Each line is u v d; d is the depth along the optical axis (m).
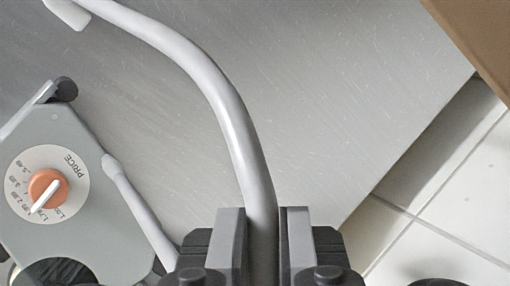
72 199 0.458
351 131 0.561
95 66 0.482
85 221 0.464
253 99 0.527
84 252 0.468
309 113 0.545
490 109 0.612
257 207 0.152
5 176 0.441
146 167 0.508
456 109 0.650
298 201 0.556
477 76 0.663
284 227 0.145
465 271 0.500
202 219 0.531
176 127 0.510
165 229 0.522
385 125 0.570
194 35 0.502
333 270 0.118
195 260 0.140
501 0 0.084
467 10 0.082
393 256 0.568
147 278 0.525
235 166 0.156
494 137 0.581
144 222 0.304
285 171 0.547
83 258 0.468
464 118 0.631
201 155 0.521
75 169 0.455
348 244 0.624
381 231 0.603
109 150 0.497
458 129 0.626
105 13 0.242
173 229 0.525
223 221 0.150
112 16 0.235
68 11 0.455
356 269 0.591
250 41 0.517
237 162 0.155
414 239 0.564
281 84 0.532
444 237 0.540
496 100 0.615
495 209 0.522
